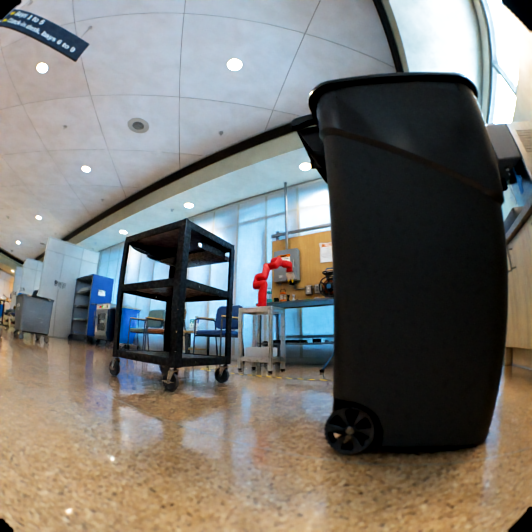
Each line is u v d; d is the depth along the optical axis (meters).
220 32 2.209
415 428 0.540
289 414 1.053
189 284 1.637
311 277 3.753
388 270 0.651
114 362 1.720
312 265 3.786
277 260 3.210
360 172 0.727
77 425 0.650
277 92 3.100
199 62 2.601
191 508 0.351
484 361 0.501
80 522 0.220
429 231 0.621
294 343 3.197
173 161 4.540
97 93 2.816
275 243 4.195
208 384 1.785
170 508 0.340
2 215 5.857
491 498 0.218
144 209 5.166
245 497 0.407
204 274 4.970
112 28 1.903
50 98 2.645
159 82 2.837
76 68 2.307
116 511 0.290
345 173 0.746
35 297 3.636
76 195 5.405
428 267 0.608
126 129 3.621
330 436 0.642
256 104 3.317
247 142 3.939
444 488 0.327
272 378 2.188
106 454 0.509
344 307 0.690
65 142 3.646
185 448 0.641
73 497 0.284
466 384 0.510
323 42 2.304
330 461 0.568
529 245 1.032
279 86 2.999
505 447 0.379
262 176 4.143
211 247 1.963
